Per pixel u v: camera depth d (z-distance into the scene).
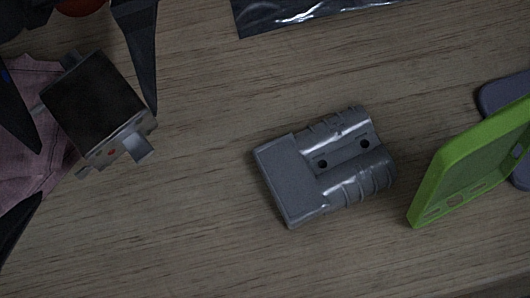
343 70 0.584
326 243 0.546
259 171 0.564
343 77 0.583
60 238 0.555
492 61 0.581
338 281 0.537
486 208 0.548
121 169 0.569
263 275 0.541
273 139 0.570
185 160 0.569
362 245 0.544
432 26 0.592
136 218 0.557
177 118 0.579
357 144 0.546
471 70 0.580
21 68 0.590
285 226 0.551
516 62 0.580
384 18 0.596
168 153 0.571
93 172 0.569
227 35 0.597
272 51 0.592
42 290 0.544
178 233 0.552
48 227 0.558
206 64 0.591
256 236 0.549
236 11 0.603
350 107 0.555
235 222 0.553
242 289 0.538
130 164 0.570
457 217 0.547
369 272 0.538
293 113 0.576
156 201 0.560
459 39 0.588
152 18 0.415
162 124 0.578
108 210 0.560
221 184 0.562
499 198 0.549
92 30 0.604
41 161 0.562
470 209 0.548
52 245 0.554
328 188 0.532
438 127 0.567
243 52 0.592
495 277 0.533
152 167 0.568
